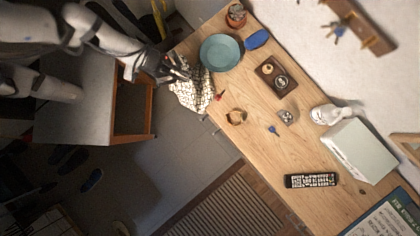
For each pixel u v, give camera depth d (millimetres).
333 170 791
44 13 443
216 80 814
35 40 447
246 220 1677
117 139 1023
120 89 1754
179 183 1702
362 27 475
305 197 784
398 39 453
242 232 1670
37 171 1709
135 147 1722
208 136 1728
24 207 1580
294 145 797
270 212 1681
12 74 627
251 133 800
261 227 1673
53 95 779
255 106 807
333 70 690
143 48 584
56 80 788
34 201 1692
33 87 690
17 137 1493
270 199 1693
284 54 821
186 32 1788
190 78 710
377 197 784
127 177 1705
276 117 804
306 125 802
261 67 813
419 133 590
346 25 489
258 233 1670
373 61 541
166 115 1741
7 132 1546
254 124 803
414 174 738
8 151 1598
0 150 1658
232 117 804
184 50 822
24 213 1657
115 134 1521
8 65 622
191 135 1728
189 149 1721
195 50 822
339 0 474
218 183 1697
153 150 1720
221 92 809
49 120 936
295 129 801
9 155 1587
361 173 704
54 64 954
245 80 814
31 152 1719
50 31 453
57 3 1180
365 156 702
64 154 1694
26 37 425
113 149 1721
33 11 428
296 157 794
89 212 1686
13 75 628
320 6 553
